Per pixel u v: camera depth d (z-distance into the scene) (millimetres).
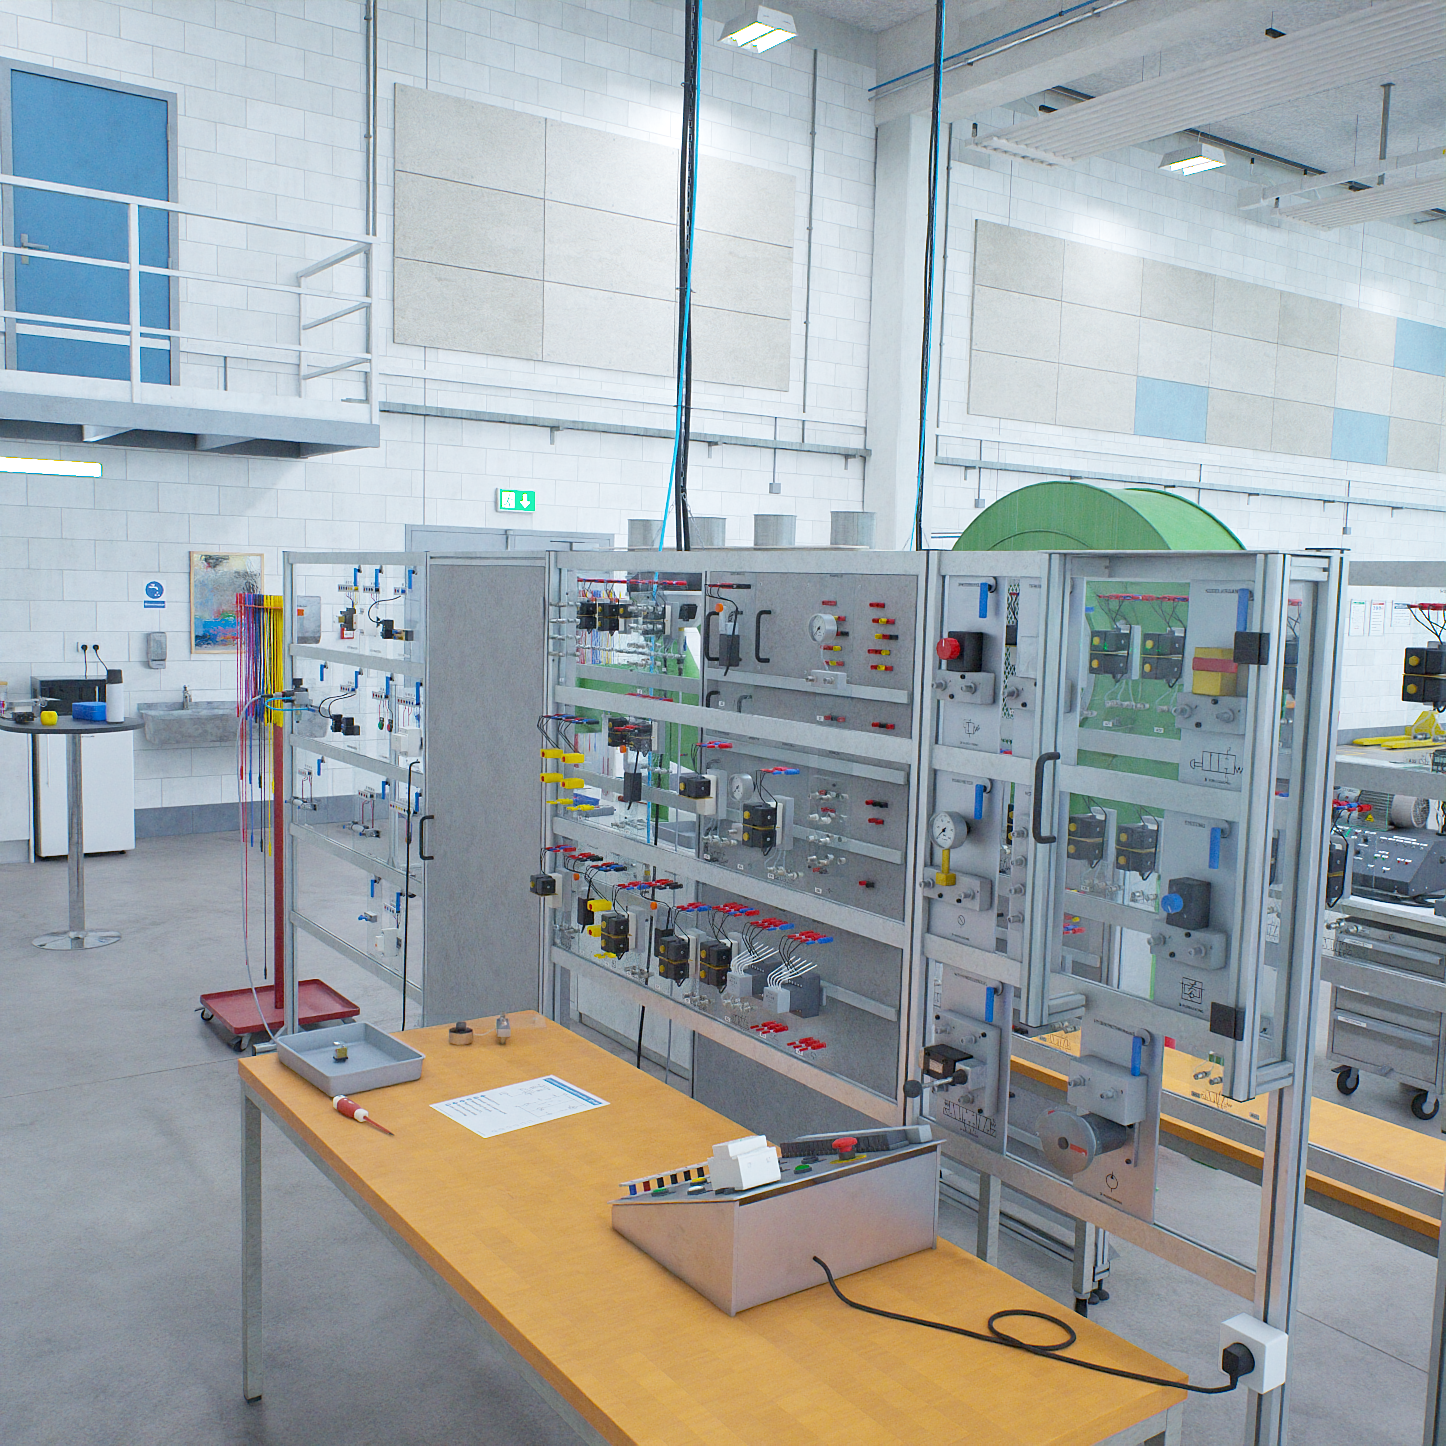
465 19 10449
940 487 13593
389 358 10371
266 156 9736
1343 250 16923
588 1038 5738
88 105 9045
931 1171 2285
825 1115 3452
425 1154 2626
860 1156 2259
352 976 6524
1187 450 15635
